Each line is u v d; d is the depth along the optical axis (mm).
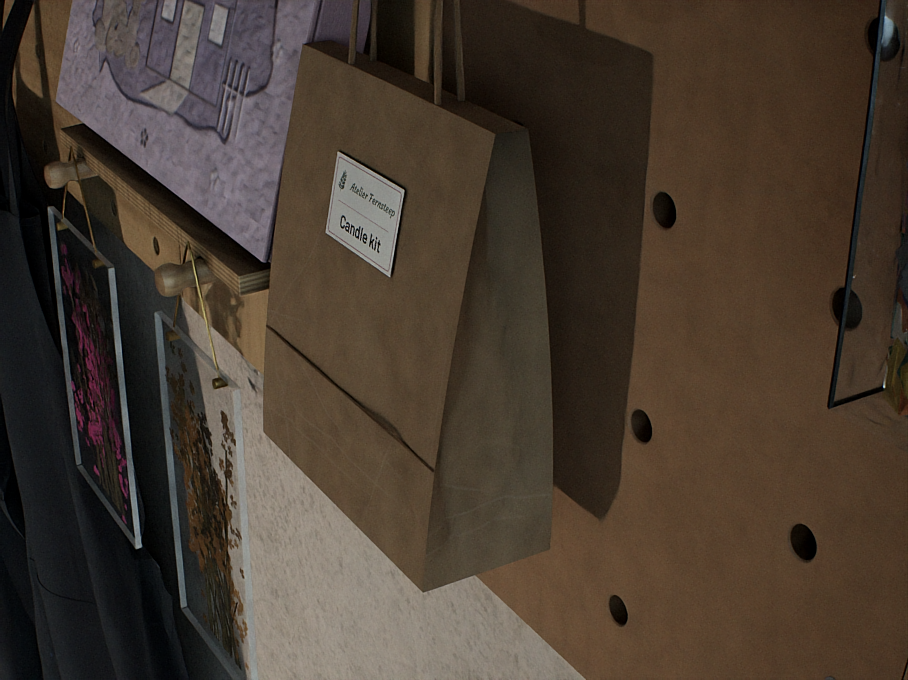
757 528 561
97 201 1236
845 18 439
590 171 595
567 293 637
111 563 1231
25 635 1705
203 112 764
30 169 1295
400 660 1008
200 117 768
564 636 722
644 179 564
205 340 1189
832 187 471
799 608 550
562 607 716
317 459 699
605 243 600
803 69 465
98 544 1222
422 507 613
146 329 1327
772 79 480
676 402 587
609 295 609
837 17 442
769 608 567
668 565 624
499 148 546
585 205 605
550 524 651
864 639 519
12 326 1213
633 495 634
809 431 518
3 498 1418
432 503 607
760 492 554
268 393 732
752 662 587
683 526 606
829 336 494
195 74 771
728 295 539
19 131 1279
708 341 557
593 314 623
